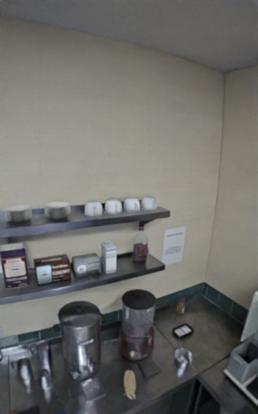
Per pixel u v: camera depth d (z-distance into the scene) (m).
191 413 1.407
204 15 0.940
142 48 1.279
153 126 1.439
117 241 1.517
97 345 1.181
